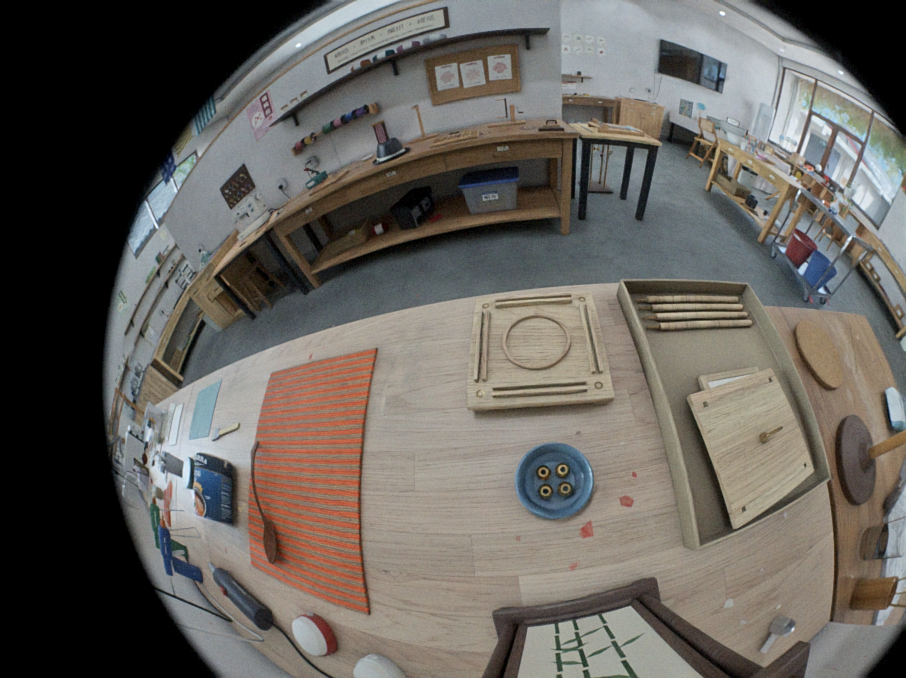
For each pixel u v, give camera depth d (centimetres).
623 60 210.5
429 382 30.5
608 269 153.0
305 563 19.2
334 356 32.4
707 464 24.7
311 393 29.8
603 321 33.8
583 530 22.9
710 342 31.7
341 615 17.1
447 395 29.7
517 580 20.9
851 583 13.1
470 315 34.9
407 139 124.8
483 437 27.4
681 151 326.1
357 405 28.8
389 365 31.9
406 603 19.1
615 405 28.6
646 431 27.1
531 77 97.2
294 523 21.4
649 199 203.4
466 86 96.8
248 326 158.1
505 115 124.1
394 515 23.6
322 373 31.2
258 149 63.7
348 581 19.1
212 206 69.3
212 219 80.4
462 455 26.6
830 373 30.2
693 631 9.1
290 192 119.6
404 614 18.5
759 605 16.4
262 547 18.8
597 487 24.8
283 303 163.8
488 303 32.6
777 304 143.2
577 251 161.5
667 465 25.4
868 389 29.2
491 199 151.7
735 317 33.1
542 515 21.9
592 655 10.4
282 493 23.0
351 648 15.0
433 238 177.7
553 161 157.9
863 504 19.4
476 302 32.8
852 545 16.8
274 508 21.9
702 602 18.2
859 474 20.5
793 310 38.2
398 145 97.2
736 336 32.1
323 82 49.3
